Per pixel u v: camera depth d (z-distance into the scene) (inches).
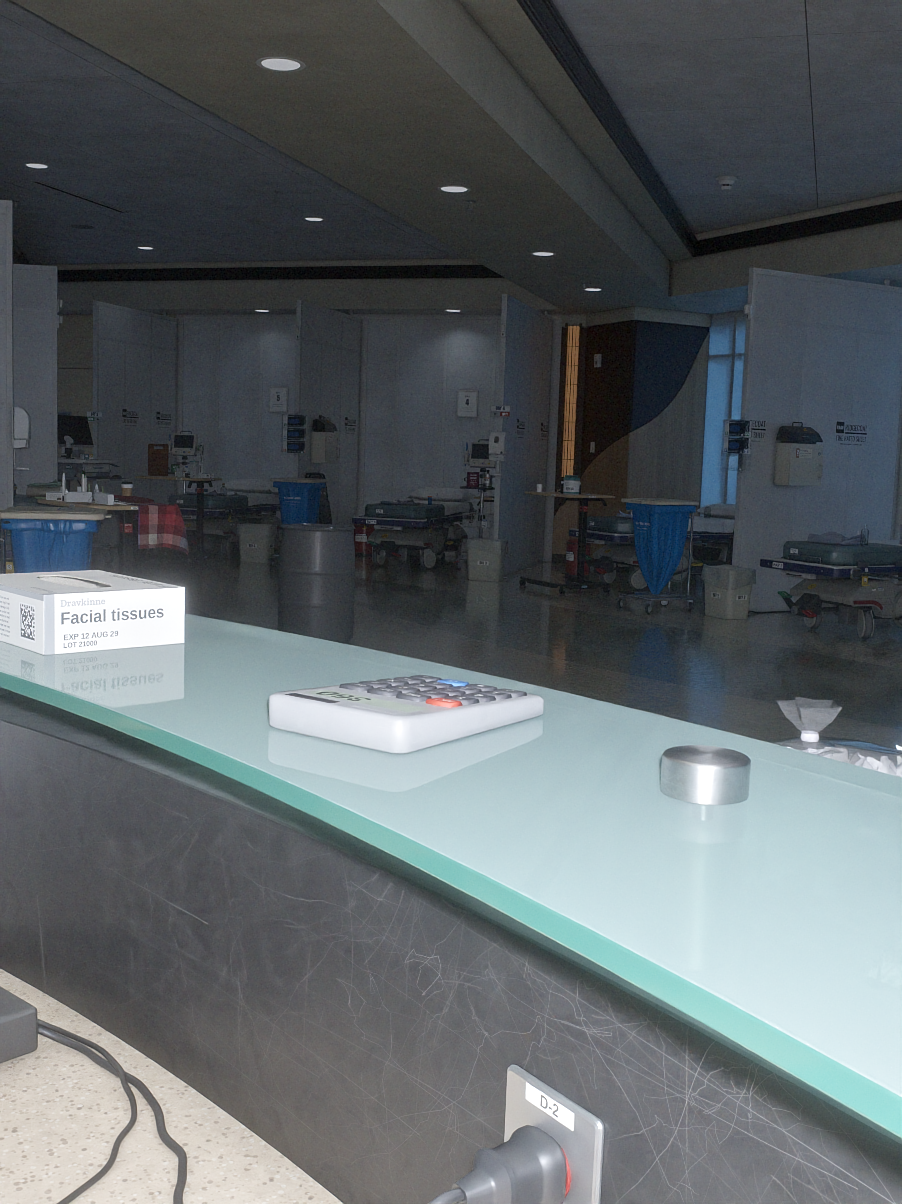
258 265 573.51
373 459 588.23
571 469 558.61
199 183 405.34
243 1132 33.57
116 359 559.92
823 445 409.09
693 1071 21.12
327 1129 30.94
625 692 259.78
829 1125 18.71
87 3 177.62
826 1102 18.78
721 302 493.34
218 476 612.21
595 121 282.13
